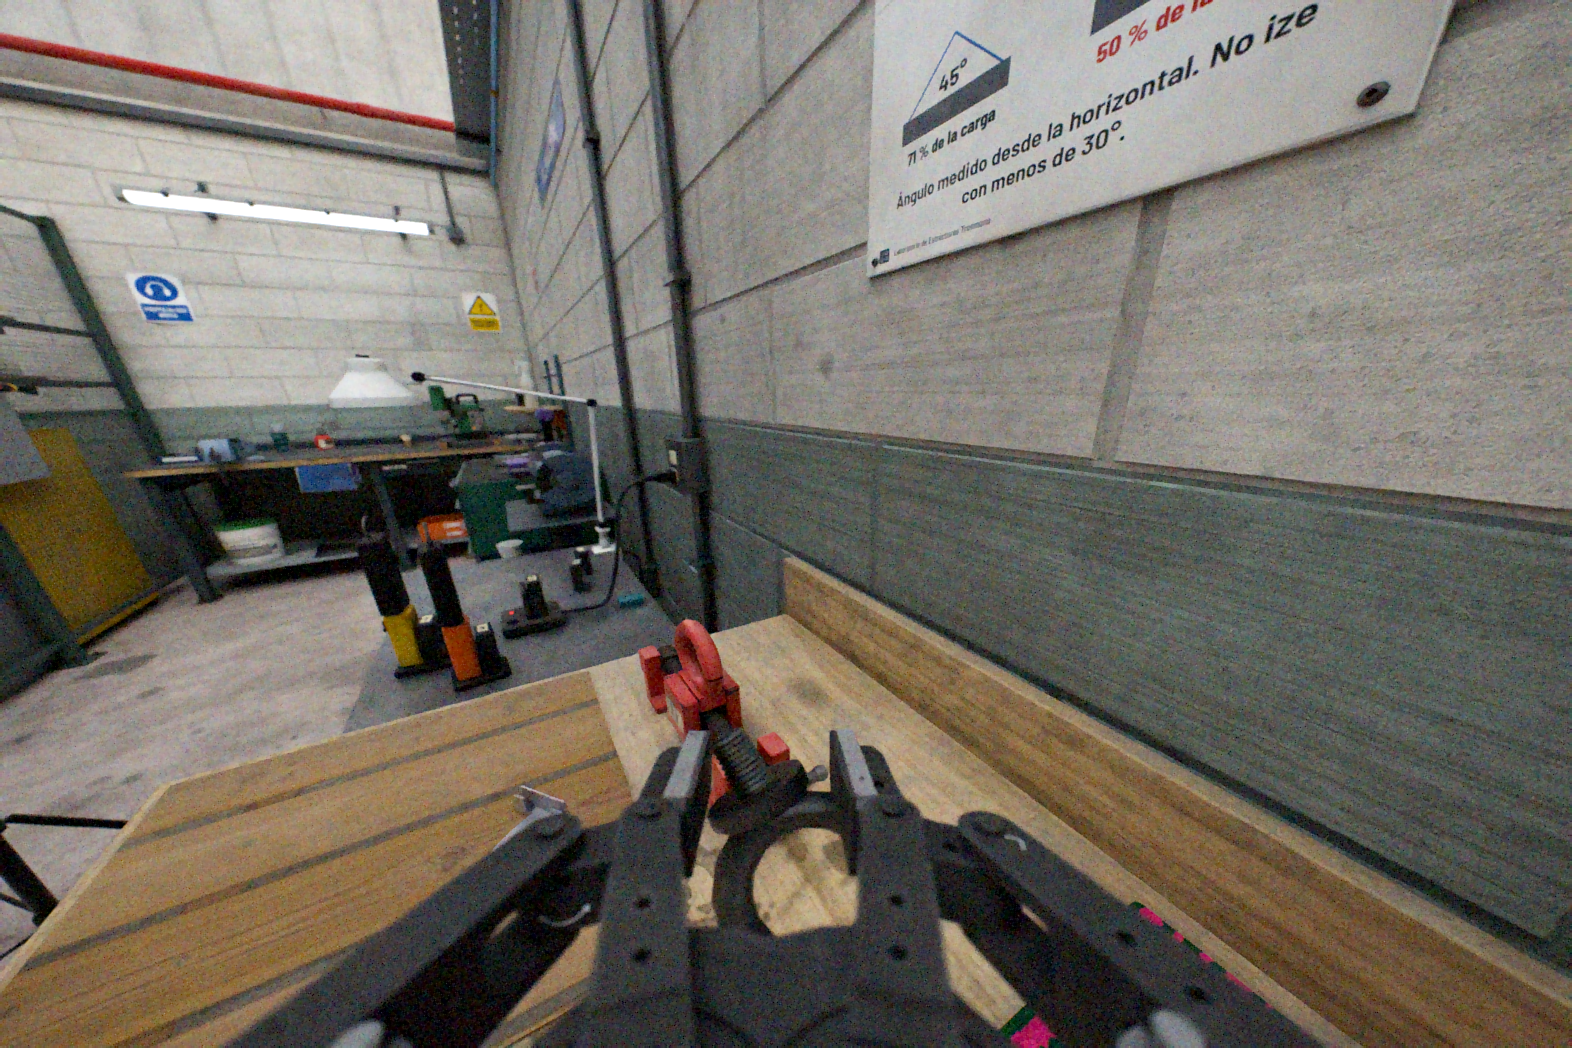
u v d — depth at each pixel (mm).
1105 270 268
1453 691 193
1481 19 161
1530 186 158
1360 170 187
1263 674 243
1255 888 247
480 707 474
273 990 252
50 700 1756
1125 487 281
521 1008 242
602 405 1602
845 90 405
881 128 375
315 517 3208
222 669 1933
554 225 1681
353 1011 61
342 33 2691
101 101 2323
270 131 2601
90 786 1360
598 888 93
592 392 1696
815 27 420
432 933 73
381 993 63
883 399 440
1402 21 170
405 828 344
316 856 324
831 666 535
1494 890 194
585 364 1704
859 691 490
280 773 396
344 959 68
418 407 3300
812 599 587
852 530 523
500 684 657
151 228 2536
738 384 690
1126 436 275
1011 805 355
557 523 1286
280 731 1567
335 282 2927
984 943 90
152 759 1457
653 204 838
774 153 507
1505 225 163
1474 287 171
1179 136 227
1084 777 318
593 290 1363
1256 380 224
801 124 462
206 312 2716
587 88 1001
